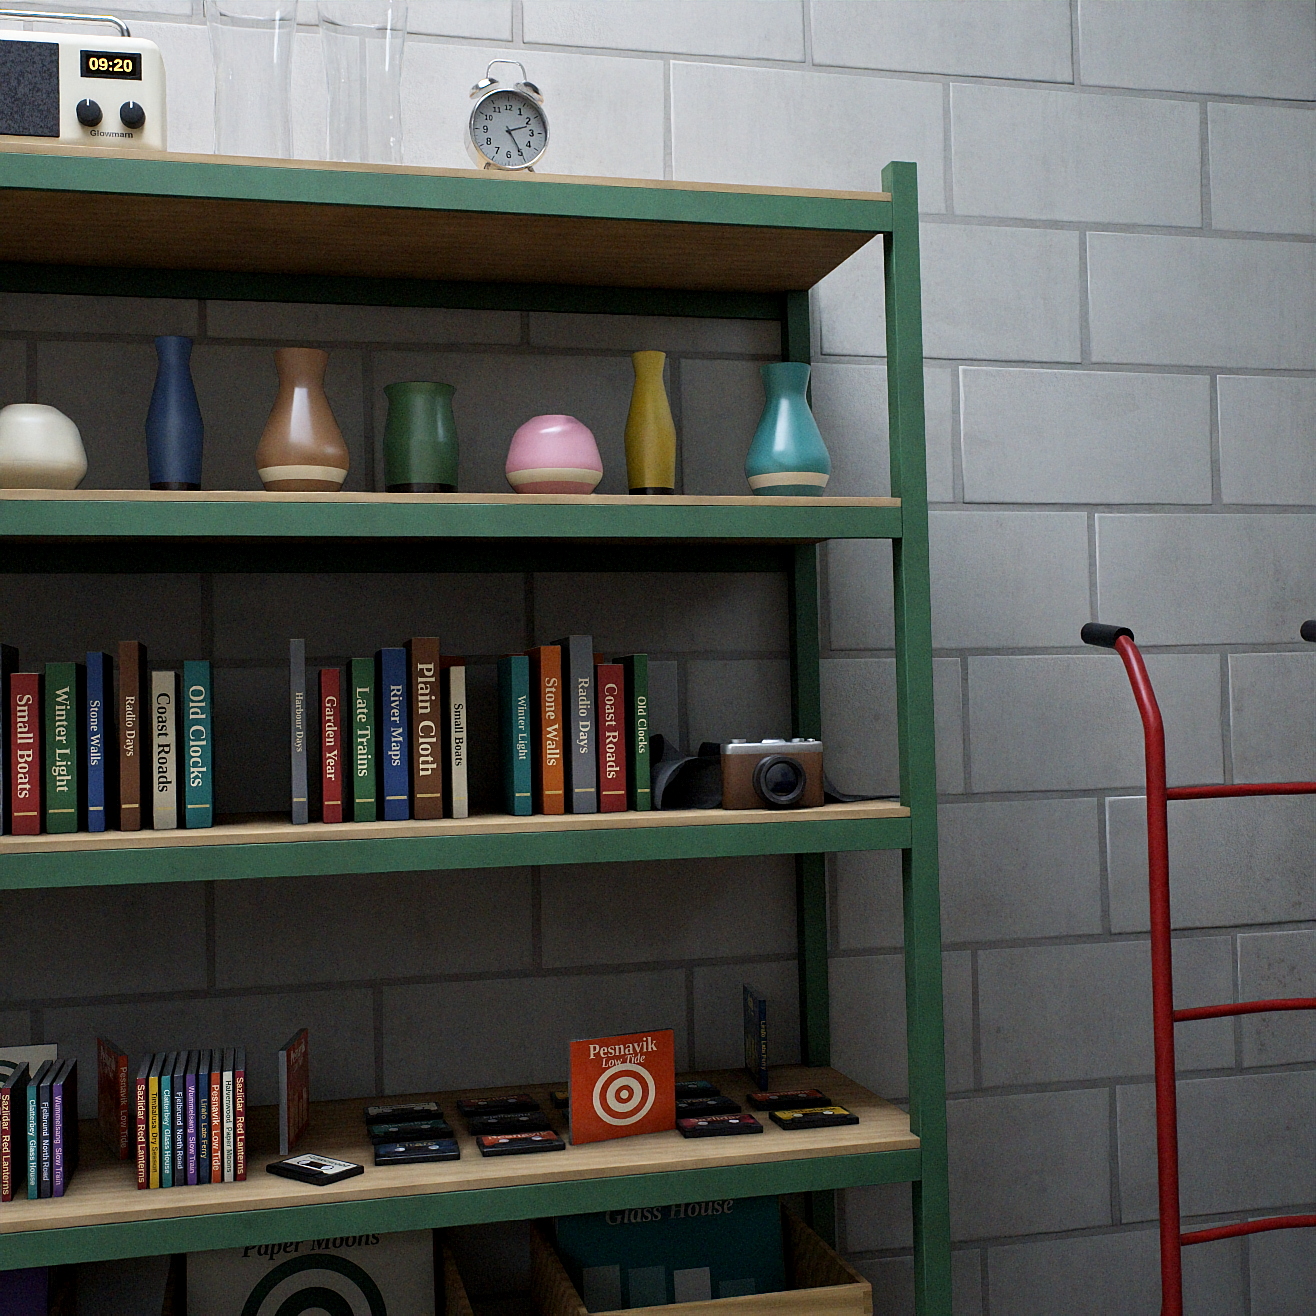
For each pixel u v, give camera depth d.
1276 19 2.650
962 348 2.491
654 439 2.142
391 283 2.270
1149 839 2.076
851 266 2.453
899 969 2.422
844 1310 1.943
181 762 1.997
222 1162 1.863
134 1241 1.723
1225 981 2.551
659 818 1.882
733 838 1.900
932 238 2.487
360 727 1.921
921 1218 1.940
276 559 2.215
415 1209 1.794
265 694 2.221
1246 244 2.619
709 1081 2.268
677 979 2.340
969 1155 2.435
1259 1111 2.554
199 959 2.186
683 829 1.886
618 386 2.359
